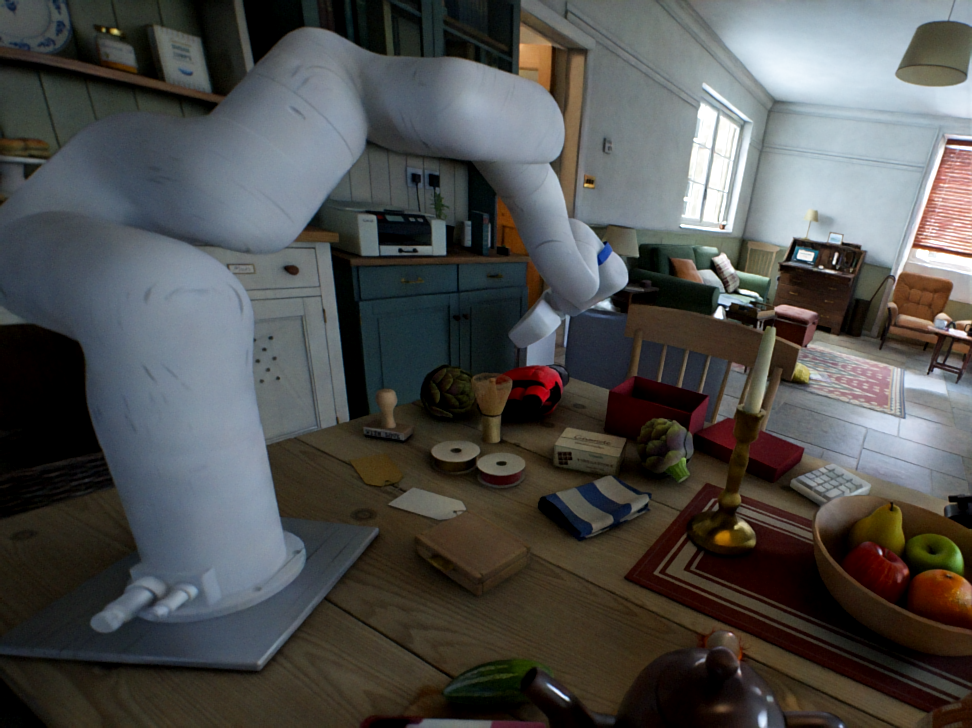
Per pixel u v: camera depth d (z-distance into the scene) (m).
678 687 0.326
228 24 1.580
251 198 0.386
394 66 0.470
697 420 0.941
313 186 0.423
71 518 0.531
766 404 1.187
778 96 6.268
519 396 0.884
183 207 0.377
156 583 0.420
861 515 0.687
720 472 0.876
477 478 0.729
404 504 0.642
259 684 0.402
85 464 1.423
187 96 1.547
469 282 2.405
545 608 0.526
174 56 1.493
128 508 0.403
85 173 0.387
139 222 0.412
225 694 0.391
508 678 0.405
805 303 6.704
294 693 0.400
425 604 0.503
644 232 4.648
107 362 0.345
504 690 0.401
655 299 4.347
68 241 0.339
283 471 0.665
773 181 6.887
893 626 0.499
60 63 1.292
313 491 0.637
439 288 2.258
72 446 1.591
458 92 0.457
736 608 0.571
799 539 0.721
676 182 4.944
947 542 0.607
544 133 0.565
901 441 3.375
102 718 0.364
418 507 0.641
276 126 0.395
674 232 5.181
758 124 6.457
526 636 0.489
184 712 0.376
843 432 3.346
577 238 0.817
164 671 0.401
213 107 1.708
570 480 0.769
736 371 4.243
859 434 3.363
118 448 0.377
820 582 0.638
